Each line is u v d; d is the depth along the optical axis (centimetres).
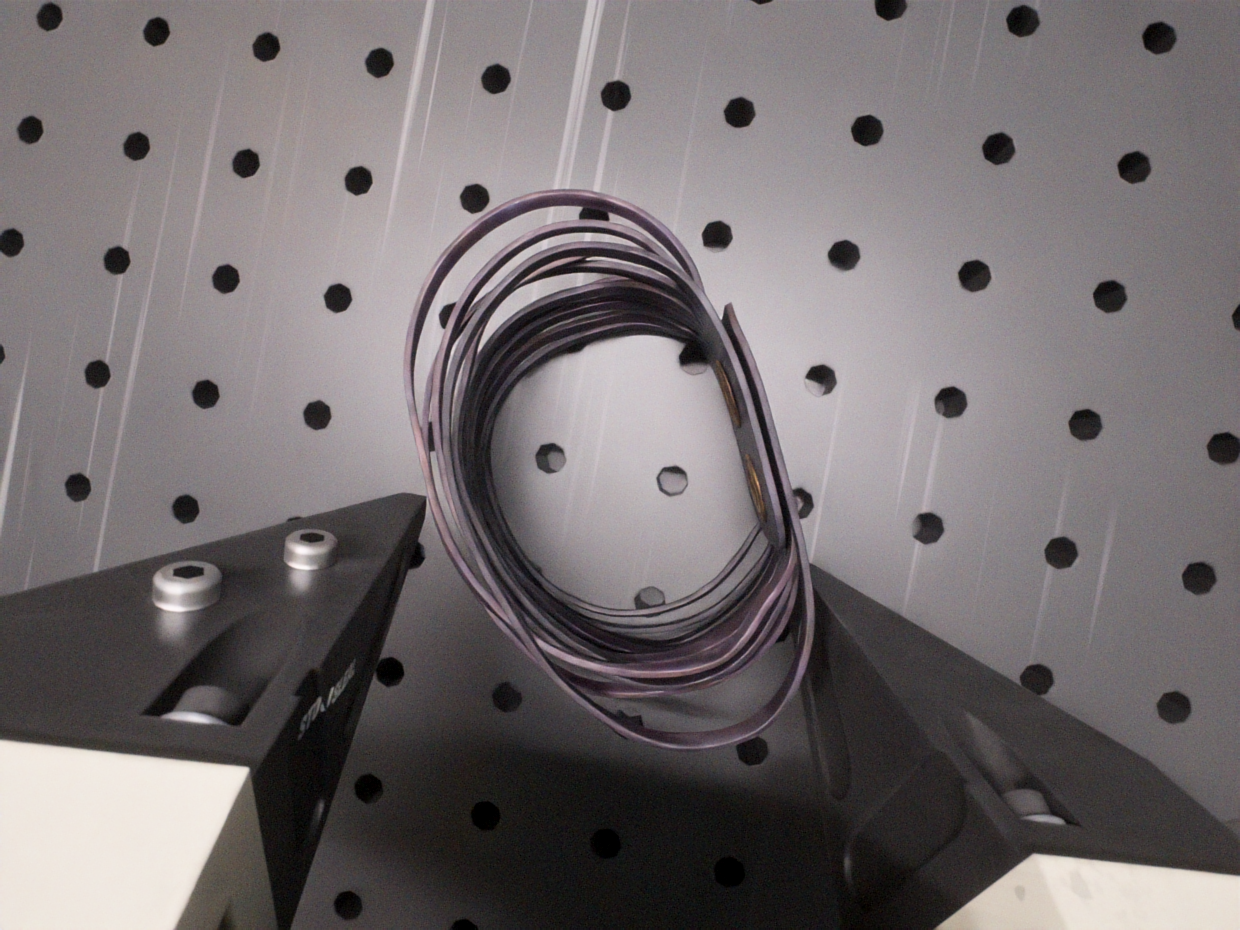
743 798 13.2
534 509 13.6
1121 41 12.7
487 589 13.7
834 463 13.1
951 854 6.9
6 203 14.6
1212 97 12.6
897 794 8.1
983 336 12.9
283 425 14.0
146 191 14.3
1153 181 12.6
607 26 13.5
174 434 14.2
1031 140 12.8
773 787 13.2
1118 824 6.9
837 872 8.9
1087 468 12.7
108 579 7.0
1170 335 12.6
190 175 14.2
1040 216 12.8
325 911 13.9
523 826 13.6
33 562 14.5
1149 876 6.1
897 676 8.9
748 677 13.2
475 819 13.9
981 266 13.1
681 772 13.3
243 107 14.1
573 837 13.5
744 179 13.3
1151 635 12.6
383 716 13.8
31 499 14.5
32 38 14.5
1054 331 12.8
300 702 6.3
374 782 14.6
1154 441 12.6
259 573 7.8
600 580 13.5
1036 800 6.9
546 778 13.6
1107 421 12.7
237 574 7.6
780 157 13.2
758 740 14.2
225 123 14.2
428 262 13.8
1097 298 13.5
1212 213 12.5
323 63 14.0
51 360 14.5
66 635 6.0
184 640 6.3
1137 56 12.7
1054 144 12.8
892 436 13.0
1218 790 12.5
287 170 14.0
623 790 13.4
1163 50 13.0
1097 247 12.7
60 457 14.4
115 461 14.3
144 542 14.3
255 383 14.1
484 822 13.9
